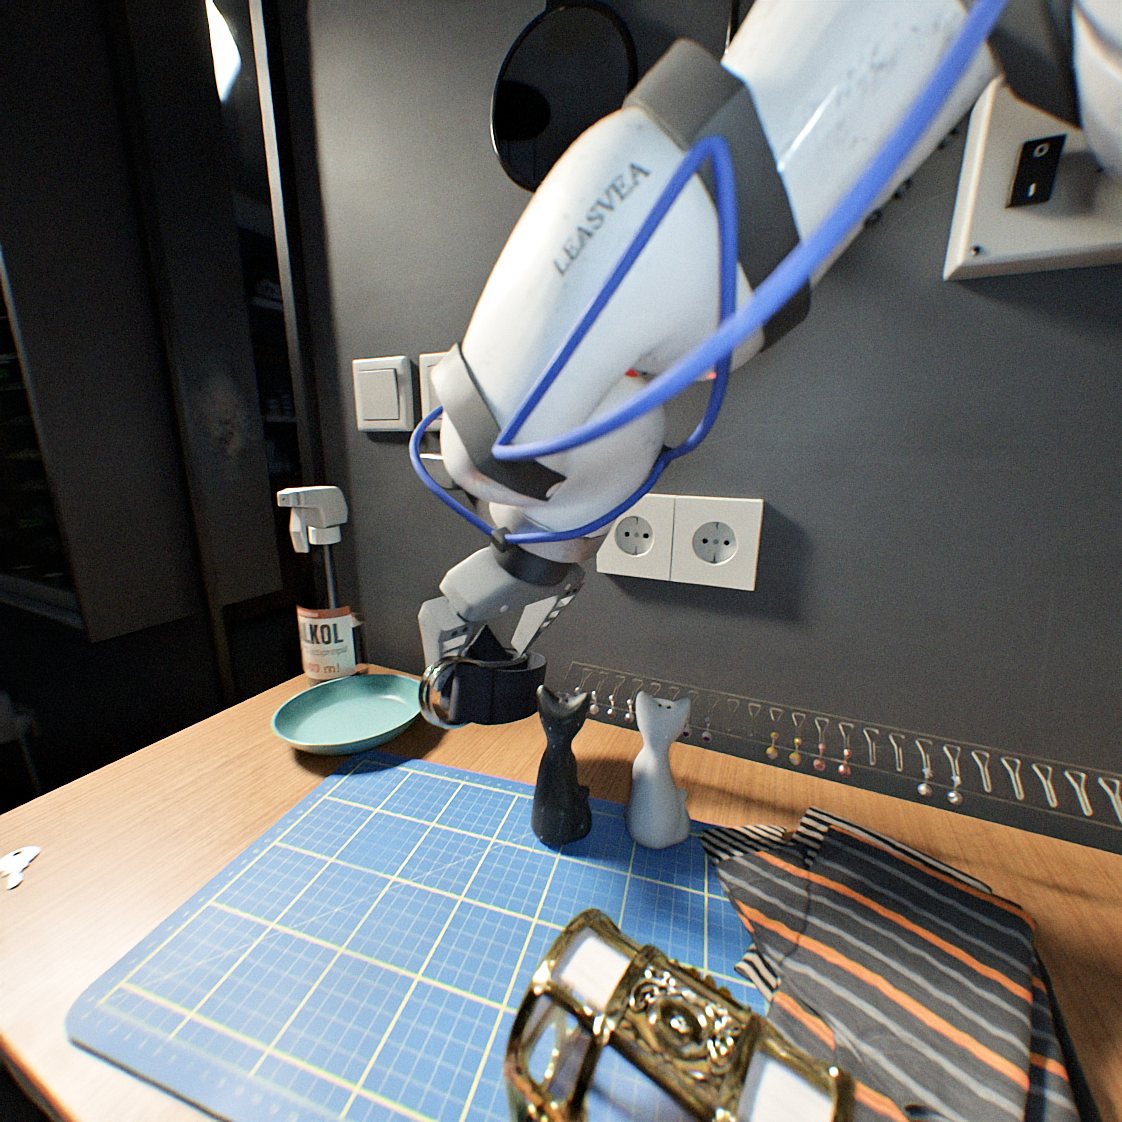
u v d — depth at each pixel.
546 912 0.304
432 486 0.292
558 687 0.562
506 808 0.391
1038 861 0.349
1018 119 0.291
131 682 1.008
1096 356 0.325
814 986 0.249
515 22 0.432
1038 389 0.340
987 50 0.141
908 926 0.274
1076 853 0.356
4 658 1.285
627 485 0.272
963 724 0.401
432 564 0.603
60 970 0.272
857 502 0.399
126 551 0.714
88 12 0.617
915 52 0.139
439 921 0.298
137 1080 0.226
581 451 0.236
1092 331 0.323
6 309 0.890
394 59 0.487
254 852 0.347
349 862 0.340
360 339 0.577
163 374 0.714
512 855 0.346
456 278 0.508
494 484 0.232
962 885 0.293
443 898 0.313
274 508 0.687
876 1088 0.217
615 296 0.166
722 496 0.443
